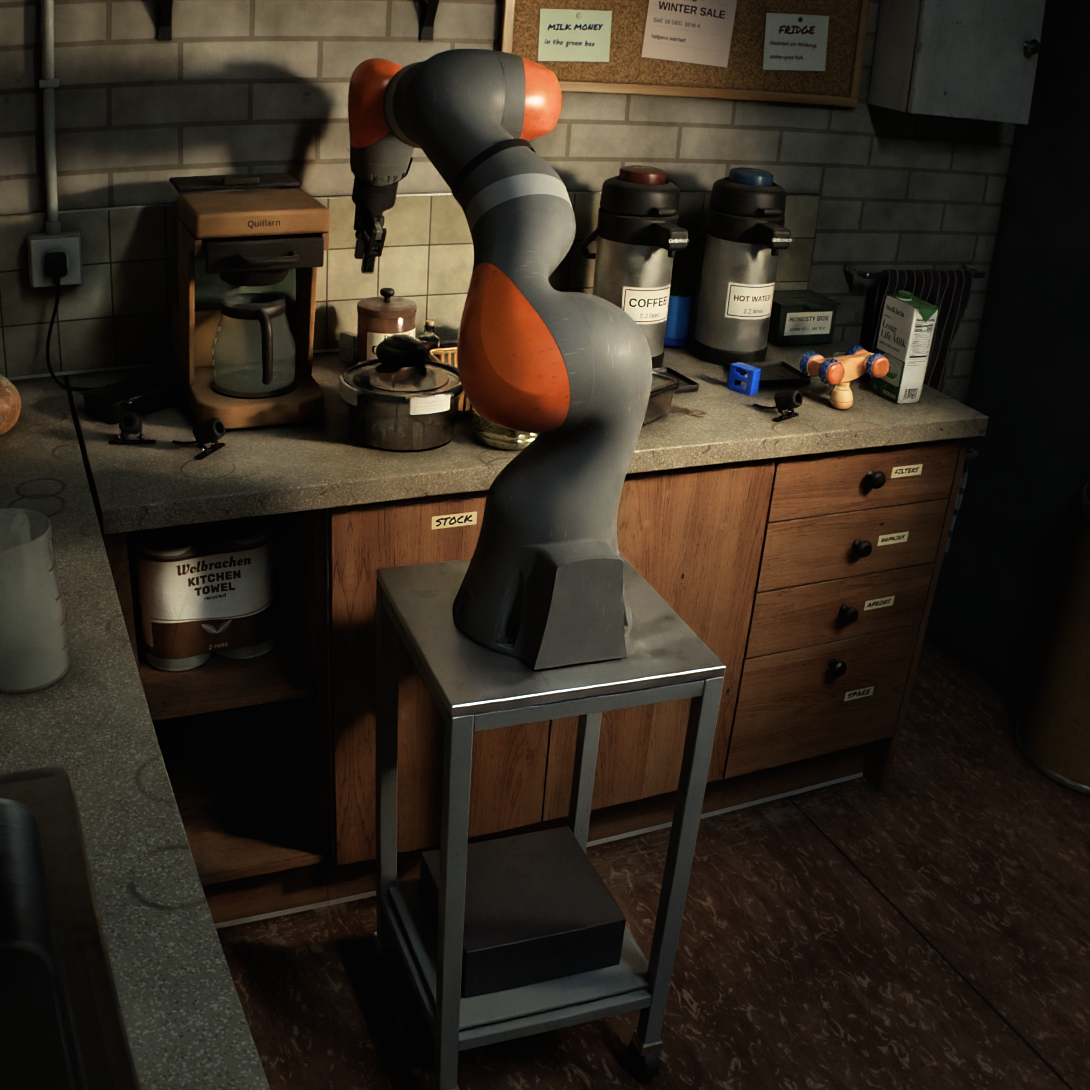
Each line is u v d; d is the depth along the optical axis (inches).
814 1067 77.82
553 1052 78.11
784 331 101.31
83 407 78.71
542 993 71.69
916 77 96.00
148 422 76.91
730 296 93.20
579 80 90.39
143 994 35.00
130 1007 34.46
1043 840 101.00
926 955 87.96
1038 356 112.07
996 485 119.70
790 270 106.14
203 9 77.61
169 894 39.11
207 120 81.17
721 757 95.85
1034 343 112.30
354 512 73.32
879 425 85.87
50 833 41.03
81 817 42.14
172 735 95.88
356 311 91.64
